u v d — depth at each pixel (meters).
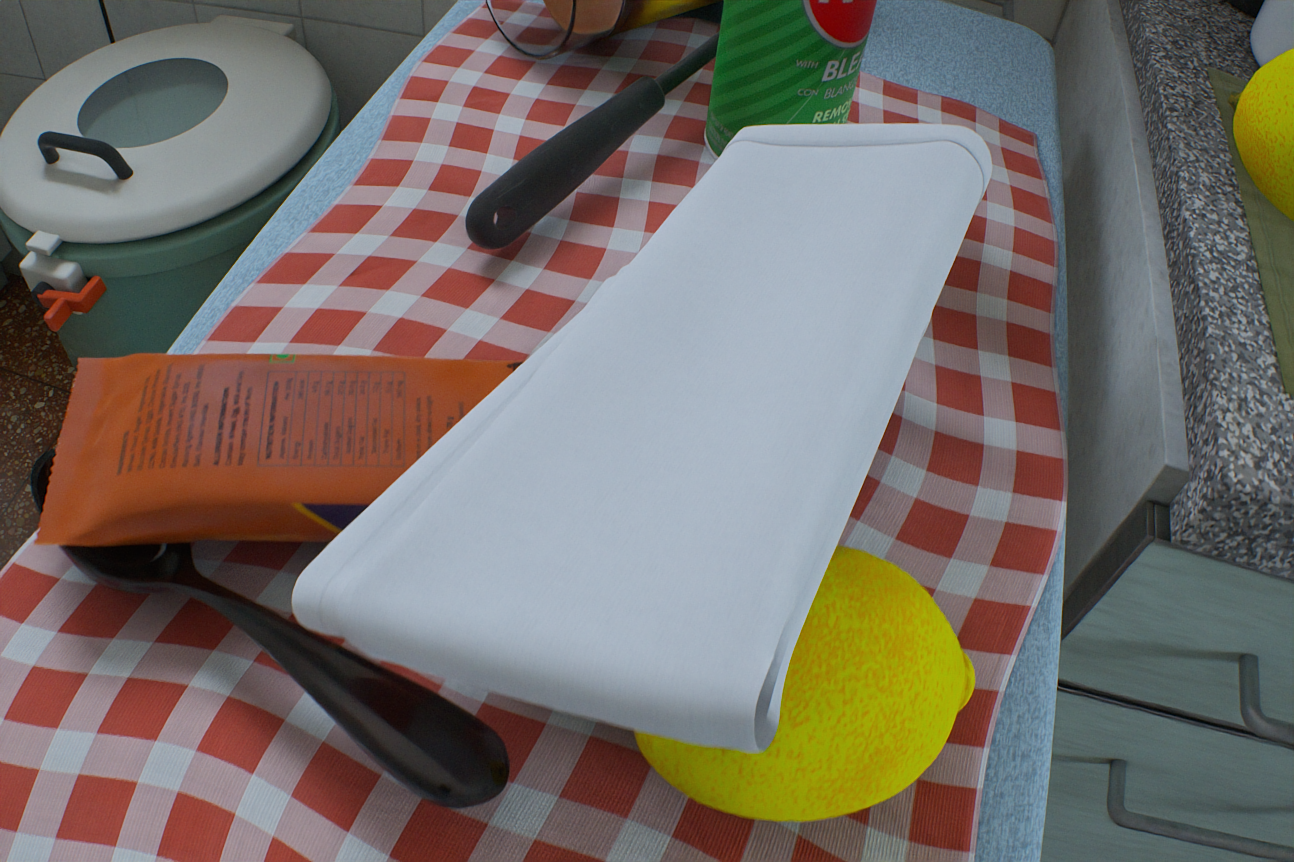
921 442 0.371
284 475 0.299
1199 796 0.536
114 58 0.900
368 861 0.266
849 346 0.246
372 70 1.040
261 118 0.842
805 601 0.220
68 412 0.313
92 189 0.777
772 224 0.311
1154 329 0.421
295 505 0.296
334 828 0.271
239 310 0.389
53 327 0.759
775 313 0.273
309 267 0.406
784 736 0.233
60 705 0.284
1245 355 0.355
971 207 0.305
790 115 0.426
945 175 0.300
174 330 0.861
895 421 0.377
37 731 0.278
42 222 0.765
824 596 0.244
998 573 0.337
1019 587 0.334
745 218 0.315
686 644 0.195
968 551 0.342
